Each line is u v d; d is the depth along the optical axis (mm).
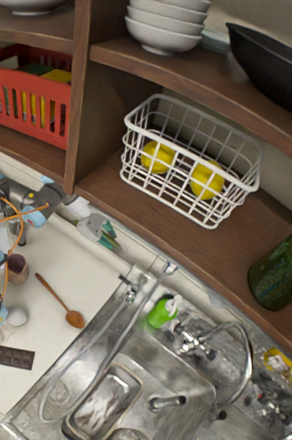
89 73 256
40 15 308
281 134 156
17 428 763
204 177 360
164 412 999
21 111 441
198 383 839
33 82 369
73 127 324
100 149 405
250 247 357
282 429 671
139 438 959
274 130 159
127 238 869
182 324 796
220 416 800
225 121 389
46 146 468
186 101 418
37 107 412
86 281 965
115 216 404
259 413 713
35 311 922
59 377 818
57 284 964
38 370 833
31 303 936
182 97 418
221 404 554
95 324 899
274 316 304
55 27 262
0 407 785
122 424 993
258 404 728
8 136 488
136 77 333
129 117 336
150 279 864
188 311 822
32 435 753
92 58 234
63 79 446
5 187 653
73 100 290
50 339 877
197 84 183
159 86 413
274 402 721
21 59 501
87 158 392
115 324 899
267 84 164
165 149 376
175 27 171
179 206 395
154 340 876
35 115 468
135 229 392
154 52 216
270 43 189
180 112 445
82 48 225
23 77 371
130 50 217
